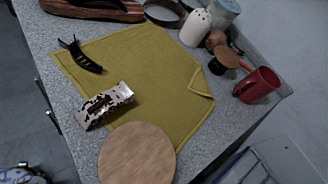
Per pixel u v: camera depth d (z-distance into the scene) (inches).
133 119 13.02
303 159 23.97
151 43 18.49
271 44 22.95
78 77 13.01
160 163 9.48
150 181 8.84
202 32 19.16
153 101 14.62
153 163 9.34
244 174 33.12
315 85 20.56
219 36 19.84
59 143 40.13
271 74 18.50
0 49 46.08
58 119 11.01
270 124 26.71
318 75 20.02
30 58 48.05
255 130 29.22
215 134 15.45
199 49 21.60
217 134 15.54
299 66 21.23
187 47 20.80
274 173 28.41
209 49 21.25
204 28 18.75
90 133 11.32
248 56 25.34
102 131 11.69
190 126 14.74
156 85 15.68
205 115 15.98
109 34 16.66
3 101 40.10
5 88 41.67
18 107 40.66
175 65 18.16
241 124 17.47
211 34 20.27
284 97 23.79
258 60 24.36
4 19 51.16
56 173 37.01
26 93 42.94
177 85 16.73
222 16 20.49
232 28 25.93
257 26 23.63
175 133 13.81
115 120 12.39
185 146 13.60
